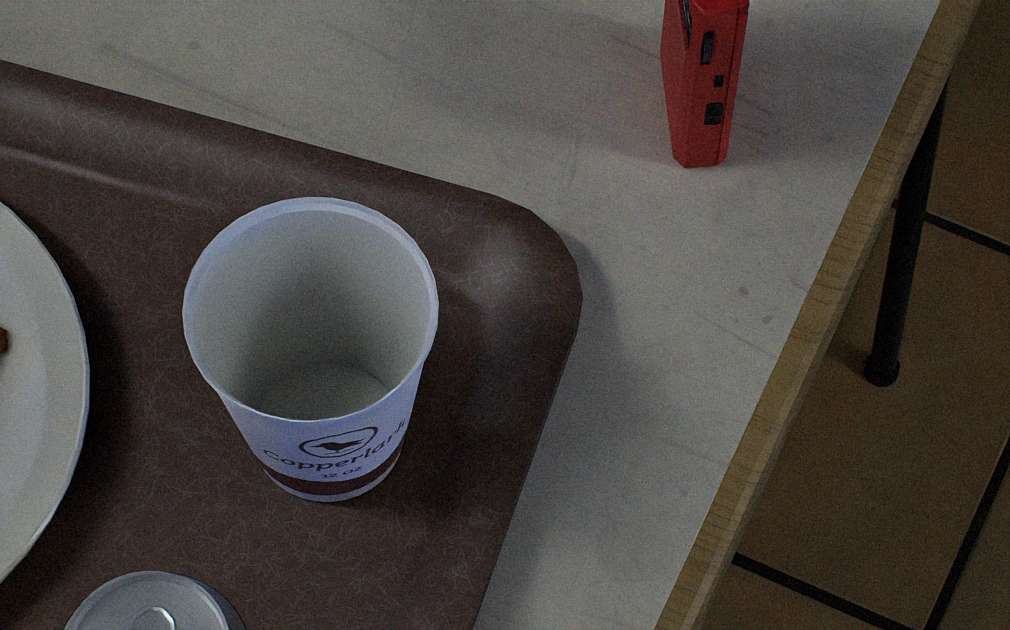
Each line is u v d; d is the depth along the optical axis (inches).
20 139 42.64
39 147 42.61
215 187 42.11
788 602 70.59
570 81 43.40
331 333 39.98
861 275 75.02
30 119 42.47
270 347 39.74
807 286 41.66
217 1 44.17
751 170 42.62
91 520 39.84
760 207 42.31
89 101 42.30
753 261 41.87
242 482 40.10
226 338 38.37
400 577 39.38
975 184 76.34
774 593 70.71
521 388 39.95
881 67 43.48
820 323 41.40
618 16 43.97
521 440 39.56
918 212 67.34
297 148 41.87
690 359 41.10
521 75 43.46
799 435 72.79
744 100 43.21
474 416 40.42
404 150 42.84
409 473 40.14
